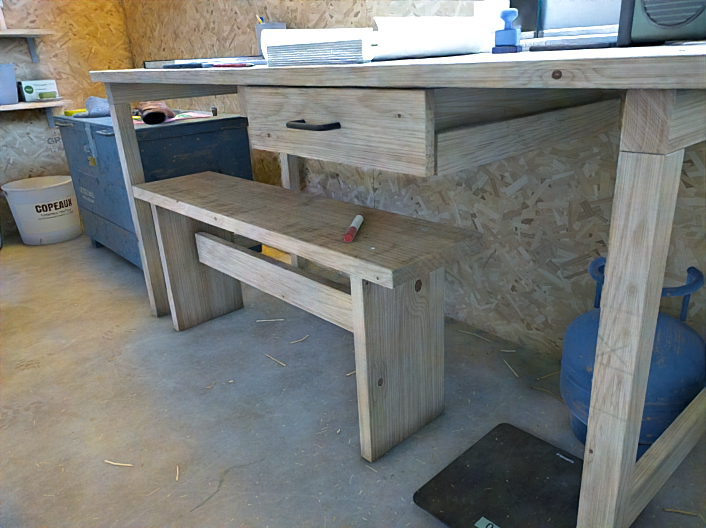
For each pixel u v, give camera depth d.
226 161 1.992
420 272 0.934
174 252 1.613
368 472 1.082
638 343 0.588
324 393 1.340
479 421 1.211
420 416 1.186
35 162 2.744
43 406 1.352
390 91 0.736
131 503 1.039
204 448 1.173
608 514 0.677
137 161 1.625
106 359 1.550
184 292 1.665
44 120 2.727
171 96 1.647
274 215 1.222
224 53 2.233
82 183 2.342
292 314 1.759
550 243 1.355
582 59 0.529
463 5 1.355
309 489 1.047
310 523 0.972
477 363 1.433
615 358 0.611
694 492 0.999
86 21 2.748
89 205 2.357
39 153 2.746
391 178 1.709
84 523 1.001
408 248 0.974
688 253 1.126
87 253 2.437
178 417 1.280
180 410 1.305
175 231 1.600
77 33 2.734
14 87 2.468
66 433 1.248
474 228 1.519
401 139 0.745
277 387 1.374
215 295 1.742
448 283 1.651
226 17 2.149
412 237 1.031
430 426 1.203
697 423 0.883
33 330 1.746
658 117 0.512
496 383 1.344
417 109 0.709
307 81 0.848
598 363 0.629
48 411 1.331
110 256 2.383
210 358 1.525
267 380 1.407
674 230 1.134
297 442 1.176
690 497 0.989
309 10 1.779
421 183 1.621
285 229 1.119
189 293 1.677
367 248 0.985
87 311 1.860
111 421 1.280
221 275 1.740
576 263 1.318
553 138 0.915
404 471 1.079
